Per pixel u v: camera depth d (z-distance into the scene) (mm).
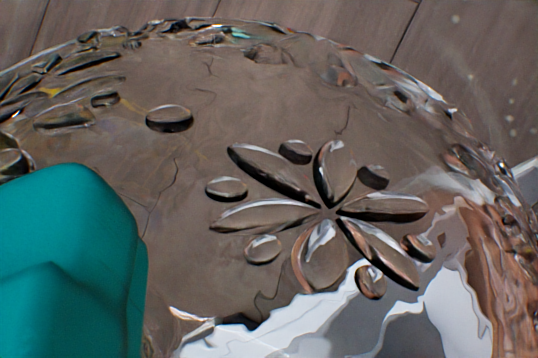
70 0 1280
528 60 1086
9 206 116
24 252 107
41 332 87
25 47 1323
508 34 1087
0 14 1325
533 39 1079
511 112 1107
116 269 107
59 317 91
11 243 109
